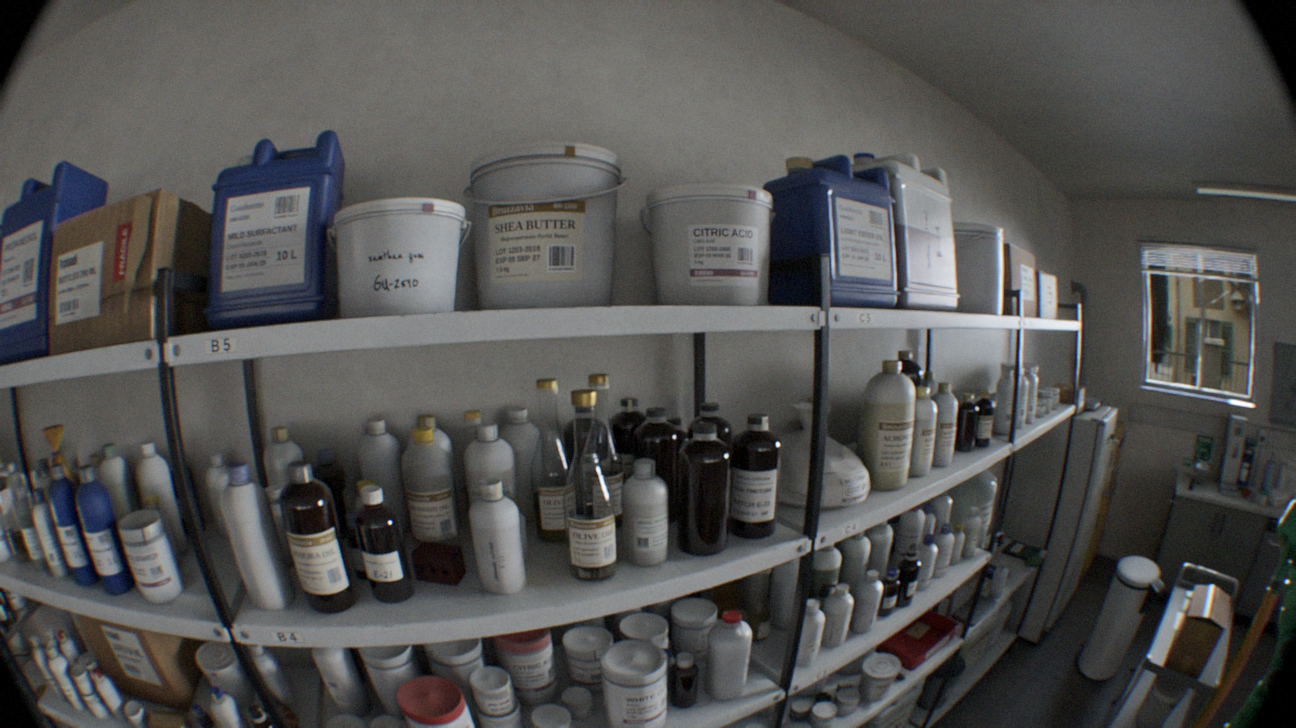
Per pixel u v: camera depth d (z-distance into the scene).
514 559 0.702
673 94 1.160
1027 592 2.065
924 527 1.465
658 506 0.797
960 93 1.684
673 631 1.093
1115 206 2.352
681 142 1.184
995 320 1.176
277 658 0.823
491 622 0.635
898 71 1.575
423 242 0.593
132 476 0.627
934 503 1.503
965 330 1.859
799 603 0.903
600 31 1.054
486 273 0.791
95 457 0.512
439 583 0.708
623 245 1.148
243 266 0.543
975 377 1.942
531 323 0.627
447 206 0.612
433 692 0.682
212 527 0.722
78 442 0.514
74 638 0.325
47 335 0.296
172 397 0.408
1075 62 0.994
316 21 0.730
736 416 1.331
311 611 0.552
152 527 0.422
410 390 0.973
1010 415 1.423
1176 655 0.528
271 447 0.743
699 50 1.179
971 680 1.719
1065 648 1.744
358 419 0.925
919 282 0.989
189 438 0.724
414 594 0.665
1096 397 2.774
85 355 0.308
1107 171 1.894
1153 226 2.008
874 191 0.893
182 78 0.569
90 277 0.342
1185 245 1.713
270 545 0.536
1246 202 0.916
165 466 0.576
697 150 1.206
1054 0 0.714
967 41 1.217
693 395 1.267
